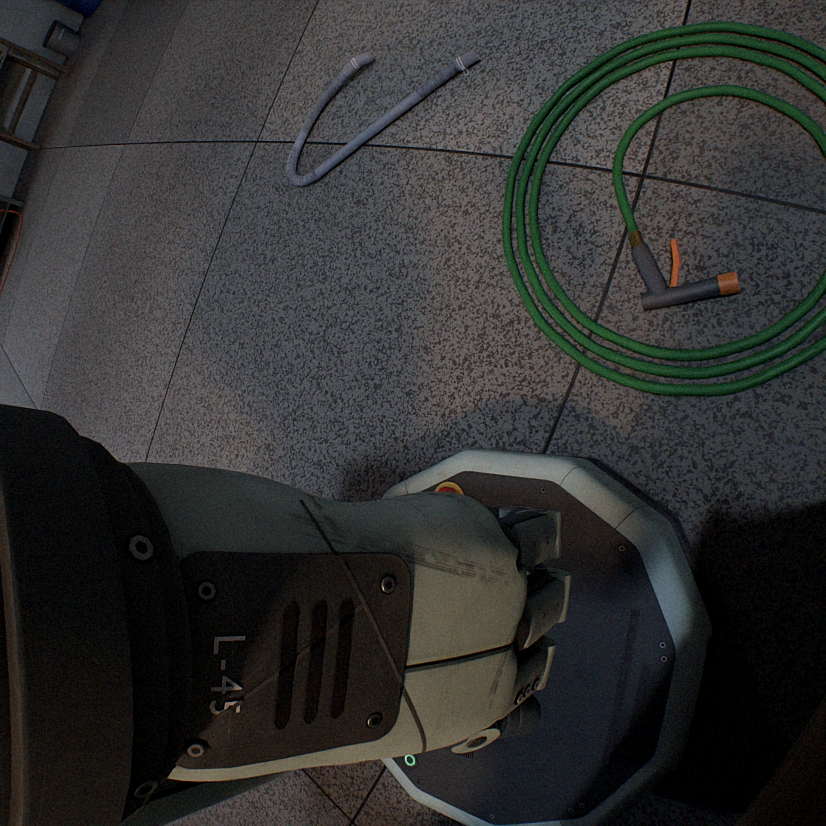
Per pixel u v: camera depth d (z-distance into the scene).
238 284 1.497
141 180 2.112
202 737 0.067
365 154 1.253
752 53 0.681
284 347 1.322
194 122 1.893
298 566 0.080
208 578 0.072
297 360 1.284
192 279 1.670
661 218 0.782
